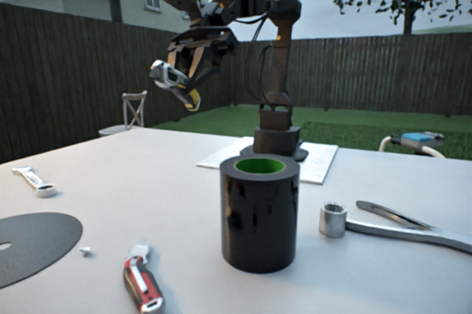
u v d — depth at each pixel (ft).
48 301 1.191
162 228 1.722
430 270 1.360
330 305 1.165
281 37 2.875
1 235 1.646
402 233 1.579
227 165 1.400
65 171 2.665
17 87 10.911
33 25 11.197
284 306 1.161
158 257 1.462
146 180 2.446
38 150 11.861
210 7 1.778
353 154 3.128
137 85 16.569
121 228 1.724
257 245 1.299
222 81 26.130
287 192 1.266
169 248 1.533
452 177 2.478
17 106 10.978
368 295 1.214
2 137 10.629
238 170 1.332
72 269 1.378
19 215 1.867
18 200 2.092
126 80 15.787
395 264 1.402
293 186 1.288
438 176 2.501
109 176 2.539
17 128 11.077
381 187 2.283
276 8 2.492
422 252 1.490
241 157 1.521
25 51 11.029
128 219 1.825
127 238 1.624
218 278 1.315
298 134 3.434
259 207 1.248
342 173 2.582
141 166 2.787
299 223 1.769
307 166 2.675
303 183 2.368
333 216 1.584
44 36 11.610
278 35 2.890
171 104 19.638
